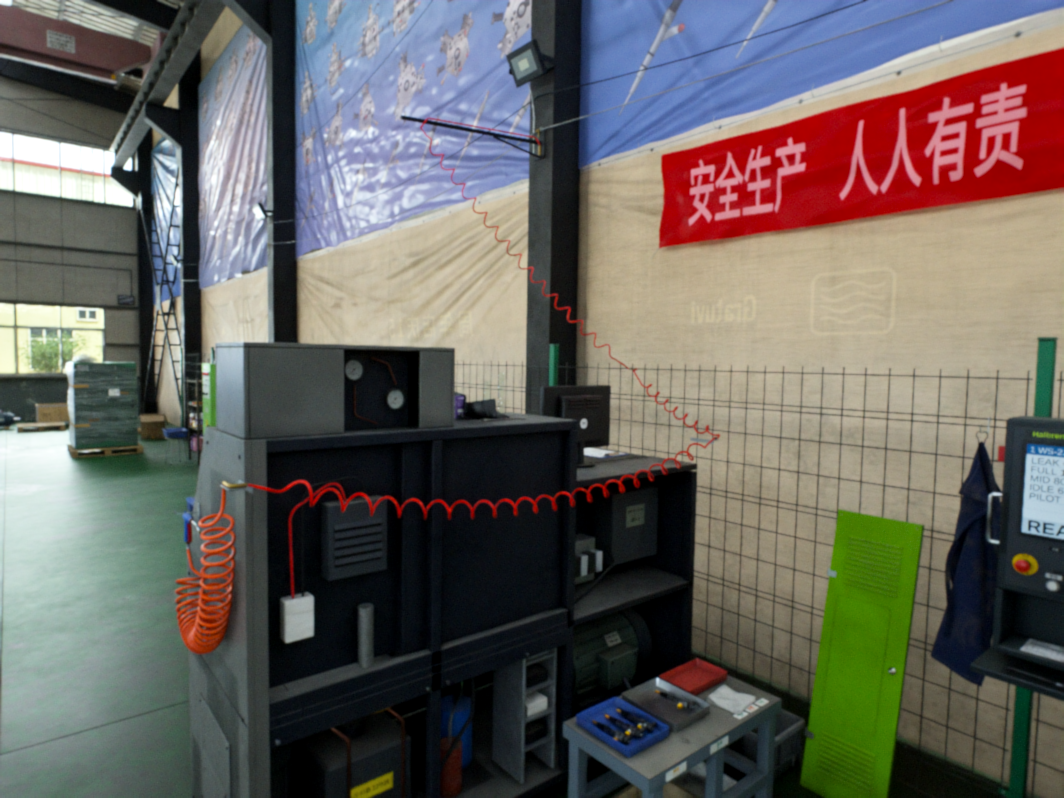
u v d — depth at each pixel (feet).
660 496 10.822
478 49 18.405
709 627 13.036
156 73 41.902
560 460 8.590
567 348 15.707
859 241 10.532
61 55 38.991
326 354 6.467
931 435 9.788
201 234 44.881
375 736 7.562
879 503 10.408
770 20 11.530
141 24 46.331
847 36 10.506
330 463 6.720
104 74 40.841
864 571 8.924
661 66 13.485
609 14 14.598
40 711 10.641
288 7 29.955
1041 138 8.402
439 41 19.982
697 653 13.208
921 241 9.818
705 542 13.059
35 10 46.834
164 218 54.299
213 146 41.054
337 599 6.853
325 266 28.040
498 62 17.718
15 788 8.737
